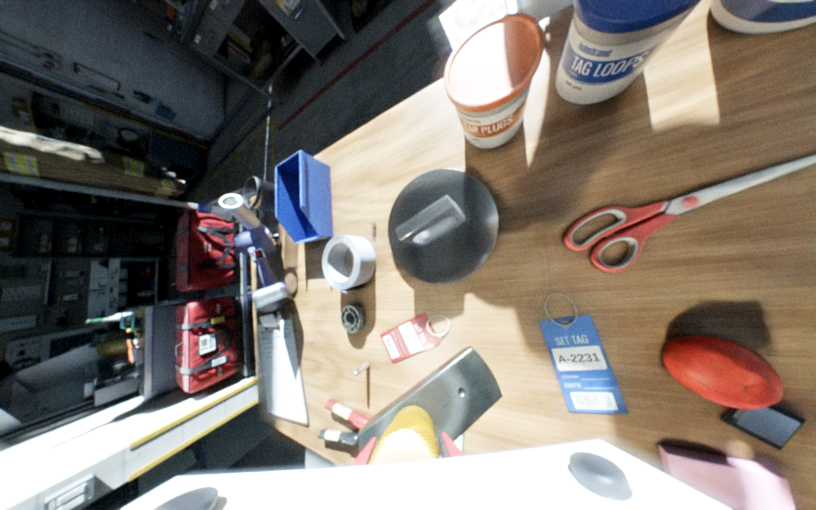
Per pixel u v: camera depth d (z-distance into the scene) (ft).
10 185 11.523
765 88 0.493
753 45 0.505
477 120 0.665
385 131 1.148
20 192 10.881
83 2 6.722
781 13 0.446
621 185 0.634
